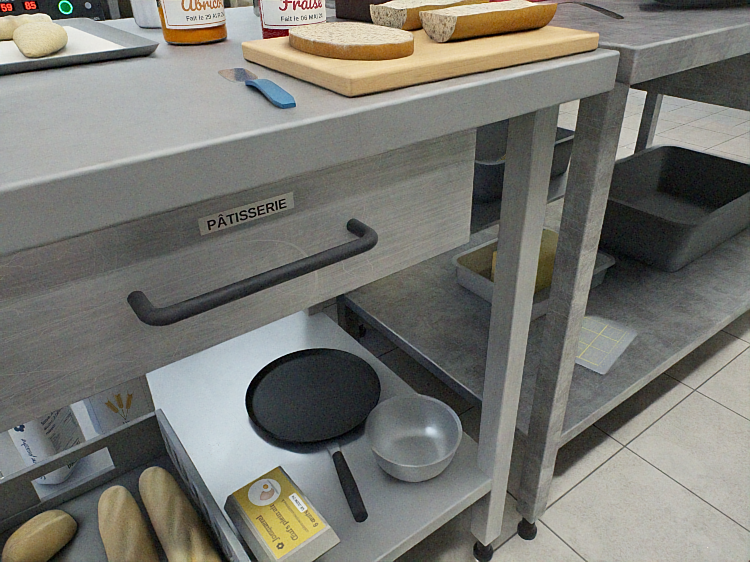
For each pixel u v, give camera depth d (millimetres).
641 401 1414
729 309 1291
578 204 740
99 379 402
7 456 1004
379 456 891
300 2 628
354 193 470
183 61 596
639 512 1149
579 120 698
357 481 939
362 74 443
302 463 974
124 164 340
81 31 770
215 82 508
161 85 503
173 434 904
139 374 420
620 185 1710
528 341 1211
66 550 838
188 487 908
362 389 1119
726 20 739
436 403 991
